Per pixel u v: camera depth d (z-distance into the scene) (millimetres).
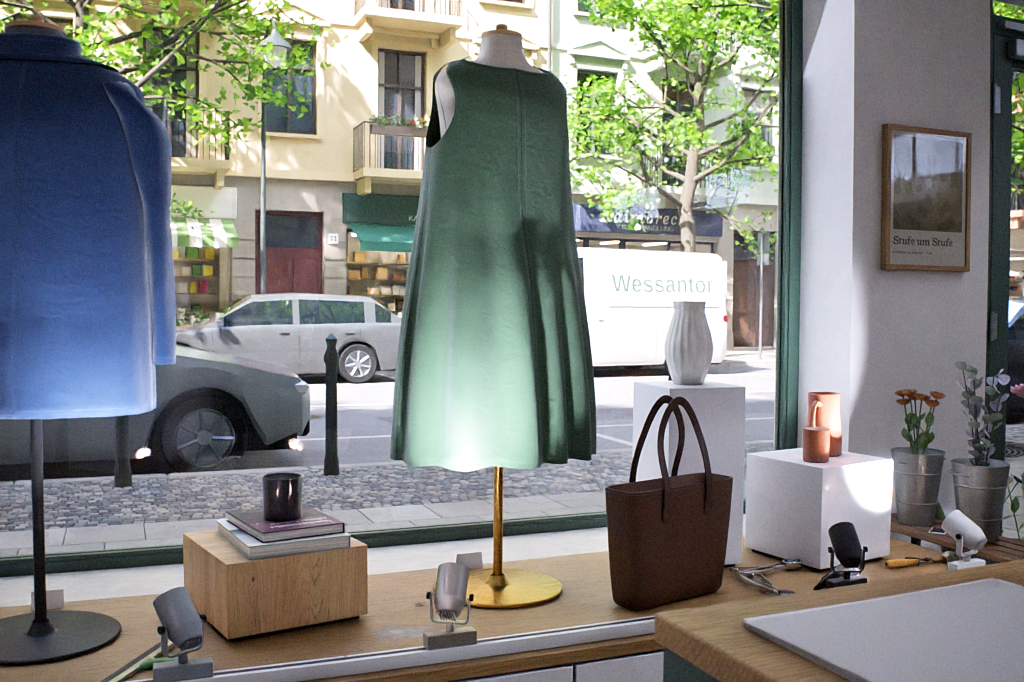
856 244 3300
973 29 3477
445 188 2375
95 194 2015
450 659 2024
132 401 2063
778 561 2834
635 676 2162
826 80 3402
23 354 1959
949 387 3487
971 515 2921
